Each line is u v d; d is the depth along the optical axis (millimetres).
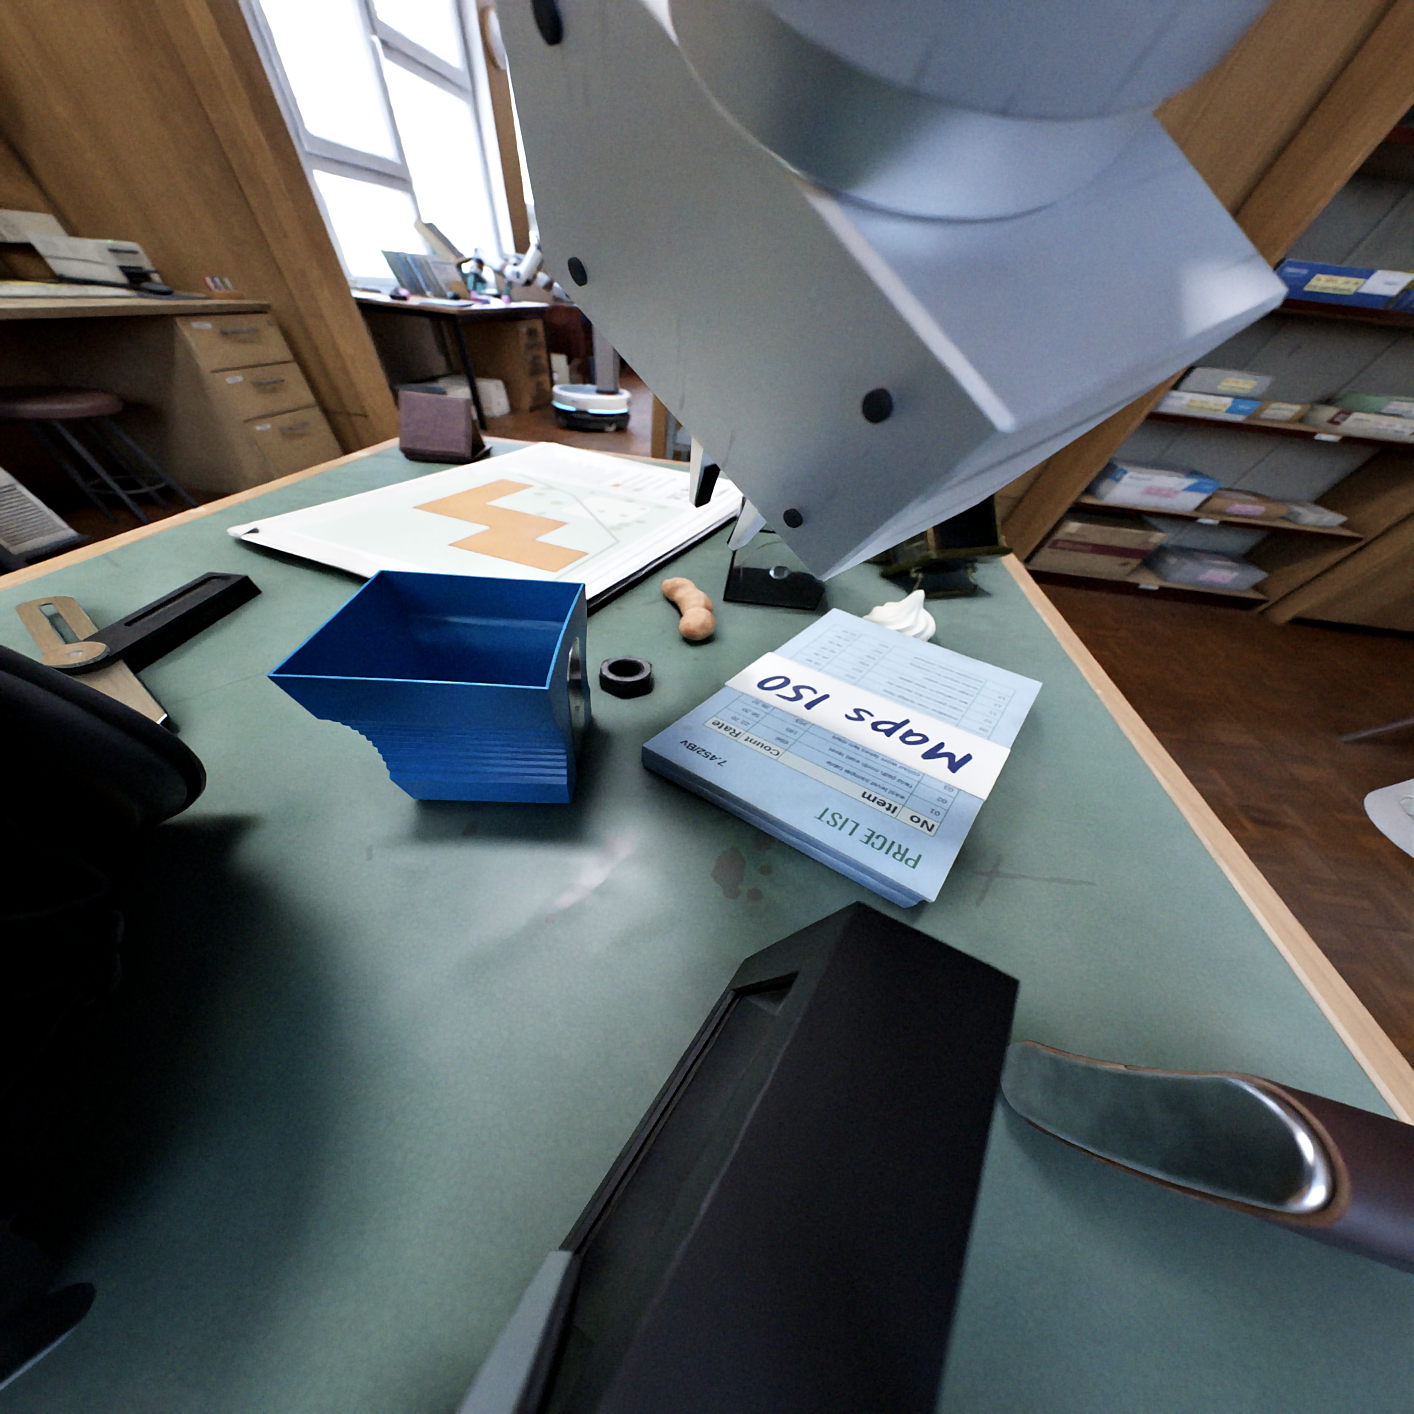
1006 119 55
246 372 1754
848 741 243
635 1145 131
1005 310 68
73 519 1778
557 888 197
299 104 2426
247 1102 141
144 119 1471
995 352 67
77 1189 125
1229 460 1855
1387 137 1035
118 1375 106
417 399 547
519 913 188
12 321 1590
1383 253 1367
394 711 155
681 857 213
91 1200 124
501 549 397
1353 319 1411
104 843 168
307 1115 140
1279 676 1701
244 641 297
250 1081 144
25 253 1639
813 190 65
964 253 67
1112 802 260
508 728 170
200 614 298
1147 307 71
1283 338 1544
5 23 1348
